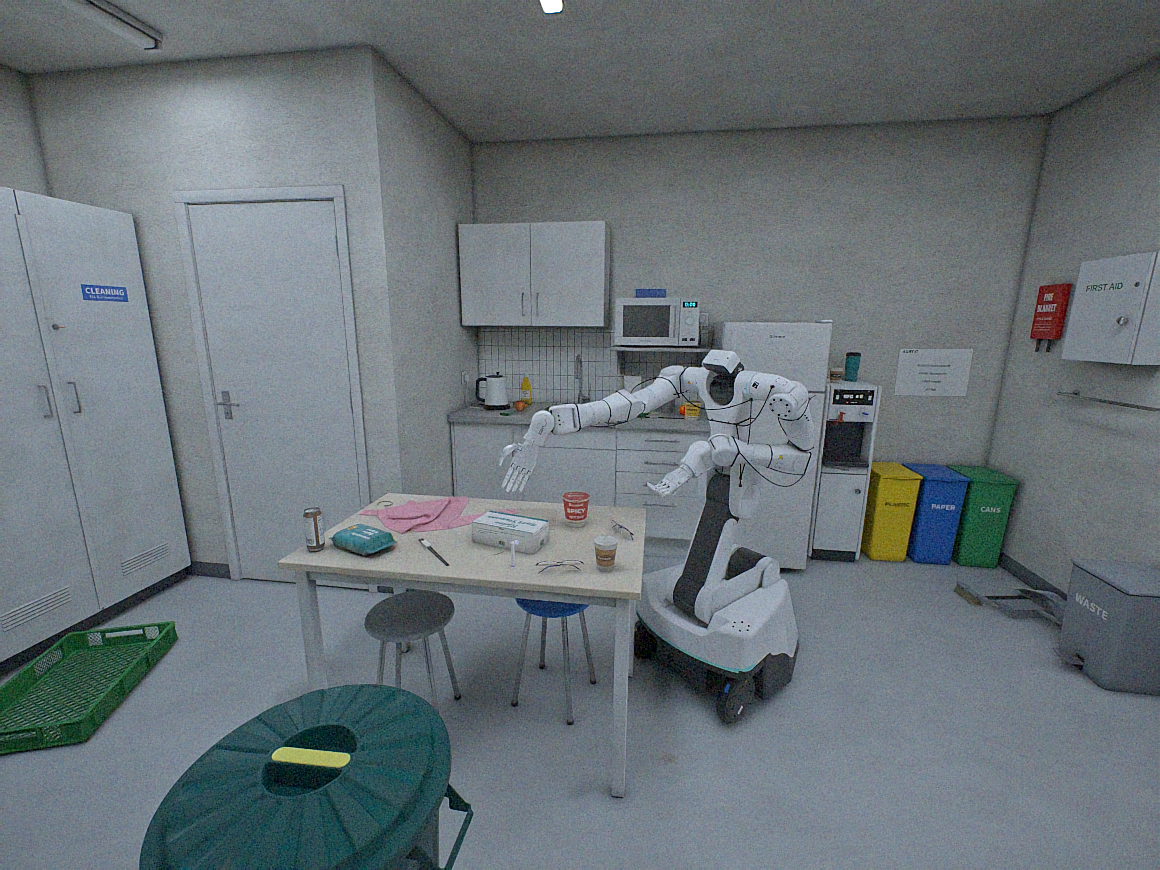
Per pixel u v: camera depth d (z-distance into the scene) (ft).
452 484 10.586
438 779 3.073
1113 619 6.501
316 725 3.309
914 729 5.975
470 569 4.868
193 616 8.177
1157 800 5.092
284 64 7.309
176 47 7.156
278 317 8.169
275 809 2.765
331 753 3.085
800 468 5.939
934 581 9.460
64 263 7.162
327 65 7.220
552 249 10.031
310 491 8.757
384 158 7.536
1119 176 7.777
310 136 7.467
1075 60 7.343
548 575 4.761
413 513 6.166
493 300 10.425
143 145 7.896
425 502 6.665
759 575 6.772
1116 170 7.833
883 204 9.930
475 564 4.970
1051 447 8.905
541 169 10.770
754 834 4.729
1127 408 7.500
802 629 7.935
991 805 5.030
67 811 4.905
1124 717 6.178
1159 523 6.961
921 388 10.510
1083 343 7.730
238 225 7.947
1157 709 6.311
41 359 6.937
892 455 10.881
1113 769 5.448
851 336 10.516
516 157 10.797
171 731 5.874
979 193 9.647
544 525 5.373
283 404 8.485
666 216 10.583
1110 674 6.583
